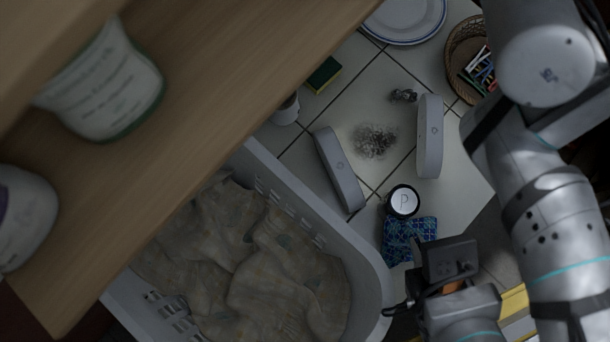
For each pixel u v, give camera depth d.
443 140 0.979
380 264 0.722
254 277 0.816
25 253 0.457
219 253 0.836
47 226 0.466
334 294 0.854
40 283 0.472
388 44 1.015
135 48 0.420
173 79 0.507
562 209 0.488
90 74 0.364
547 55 0.424
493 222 1.751
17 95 0.191
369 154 0.974
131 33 0.517
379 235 0.948
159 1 0.523
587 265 0.459
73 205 0.485
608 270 0.458
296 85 0.516
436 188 0.963
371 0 0.522
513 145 0.545
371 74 1.002
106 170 0.491
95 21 0.201
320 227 0.778
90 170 0.491
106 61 0.369
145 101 0.466
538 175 0.513
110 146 0.496
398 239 0.842
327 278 0.876
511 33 0.436
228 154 0.502
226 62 0.510
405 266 0.938
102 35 0.344
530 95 0.466
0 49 0.185
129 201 0.486
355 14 0.519
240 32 0.516
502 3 0.463
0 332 0.917
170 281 0.881
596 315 0.438
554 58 0.426
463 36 0.991
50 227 0.473
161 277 0.876
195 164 0.492
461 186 0.964
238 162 0.848
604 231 0.485
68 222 0.482
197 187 0.498
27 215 0.423
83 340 1.515
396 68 1.004
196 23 0.518
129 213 0.484
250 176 0.861
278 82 0.507
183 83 0.507
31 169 0.492
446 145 0.978
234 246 0.888
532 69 0.440
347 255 0.786
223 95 0.504
